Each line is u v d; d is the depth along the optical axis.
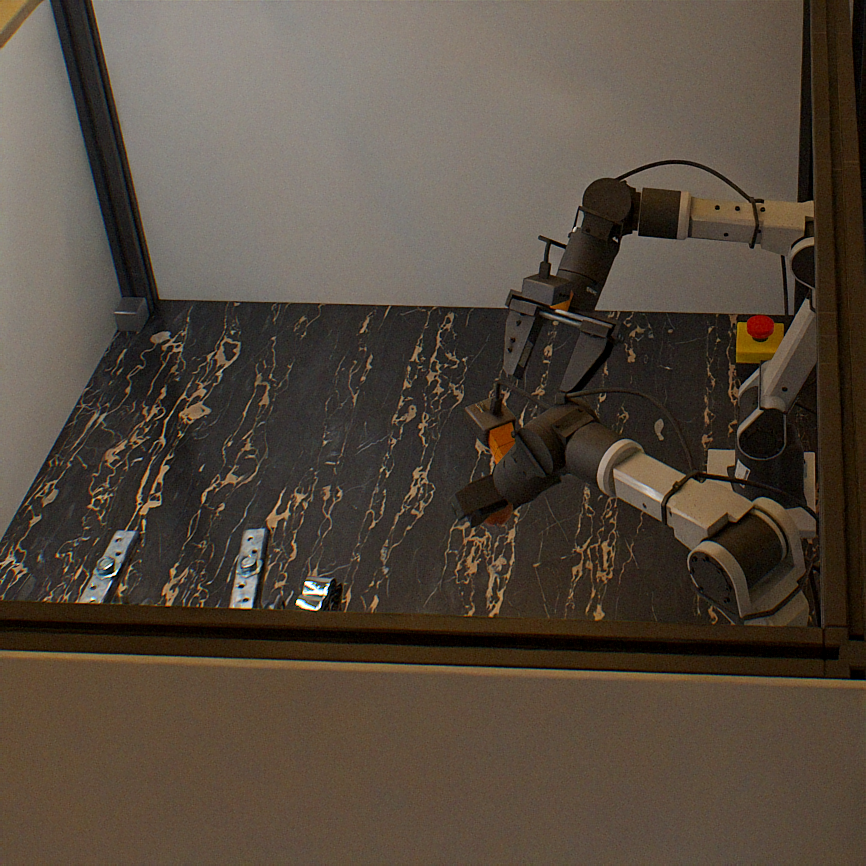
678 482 1.575
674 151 2.376
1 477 2.134
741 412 2.110
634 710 1.005
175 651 1.010
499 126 2.368
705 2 2.246
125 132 2.404
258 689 1.012
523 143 2.381
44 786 1.073
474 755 1.035
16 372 2.170
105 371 2.422
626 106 2.340
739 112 2.336
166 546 2.126
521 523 2.157
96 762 1.057
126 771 1.061
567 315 1.906
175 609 1.038
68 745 1.049
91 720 1.035
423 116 2.365
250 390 2.384
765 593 1.525
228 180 2.441
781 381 2.053
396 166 2.413
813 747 1.016
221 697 1.017
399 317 2.526
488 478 1.786
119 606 1.041
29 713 1.034
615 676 0.992
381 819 1.074
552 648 1.022
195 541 2.134
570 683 0.995
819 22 1.697
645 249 2.471
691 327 2.501
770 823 1.057
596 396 2.369
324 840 1.089
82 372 2.379
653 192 1.942
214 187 2.449
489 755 1.035
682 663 1.000
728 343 2.468
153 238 2.505
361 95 2.351
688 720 1.008
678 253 2.472
